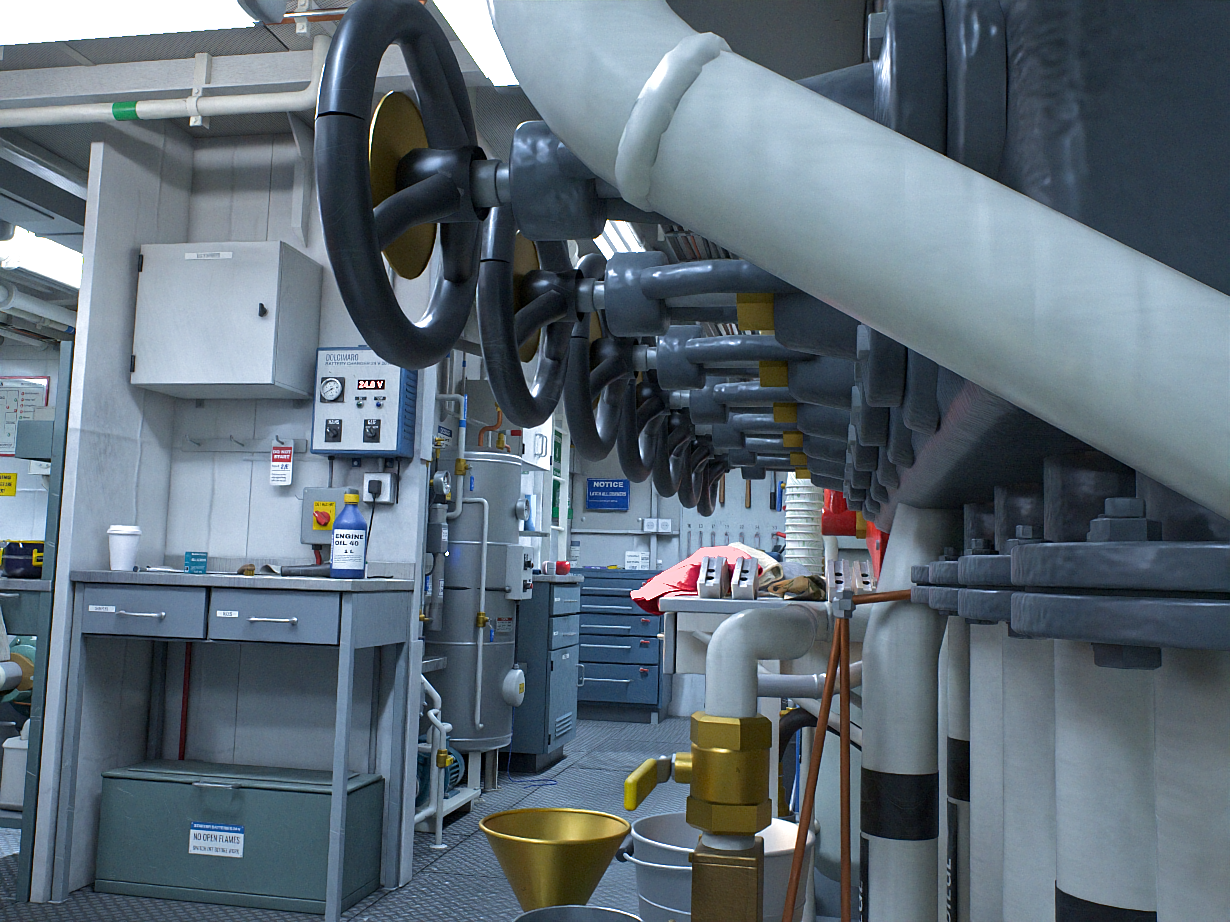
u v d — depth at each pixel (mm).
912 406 508
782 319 531
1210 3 285
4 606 3106
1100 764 478
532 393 591
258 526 3468
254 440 3493
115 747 3282
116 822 3112
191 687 3453
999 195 200
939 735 1122
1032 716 639
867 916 883
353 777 3175
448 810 3991
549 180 384
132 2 2370
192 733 3436
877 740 891
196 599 3004
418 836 3878
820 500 2325
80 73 3141
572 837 1015
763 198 206
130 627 3033
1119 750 474
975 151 313
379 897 3147
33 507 6182
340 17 2662
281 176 3583
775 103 206
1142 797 469
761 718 1022
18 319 5750
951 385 444
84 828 3148
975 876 801
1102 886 472
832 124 205
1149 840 466
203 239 3613
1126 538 318
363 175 355
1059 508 502
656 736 6465
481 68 2640
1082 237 196
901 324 207
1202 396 186
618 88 212
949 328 200
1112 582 309
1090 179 287
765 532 7373
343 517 3019
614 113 213
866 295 206
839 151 202
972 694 819
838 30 722
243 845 3033
